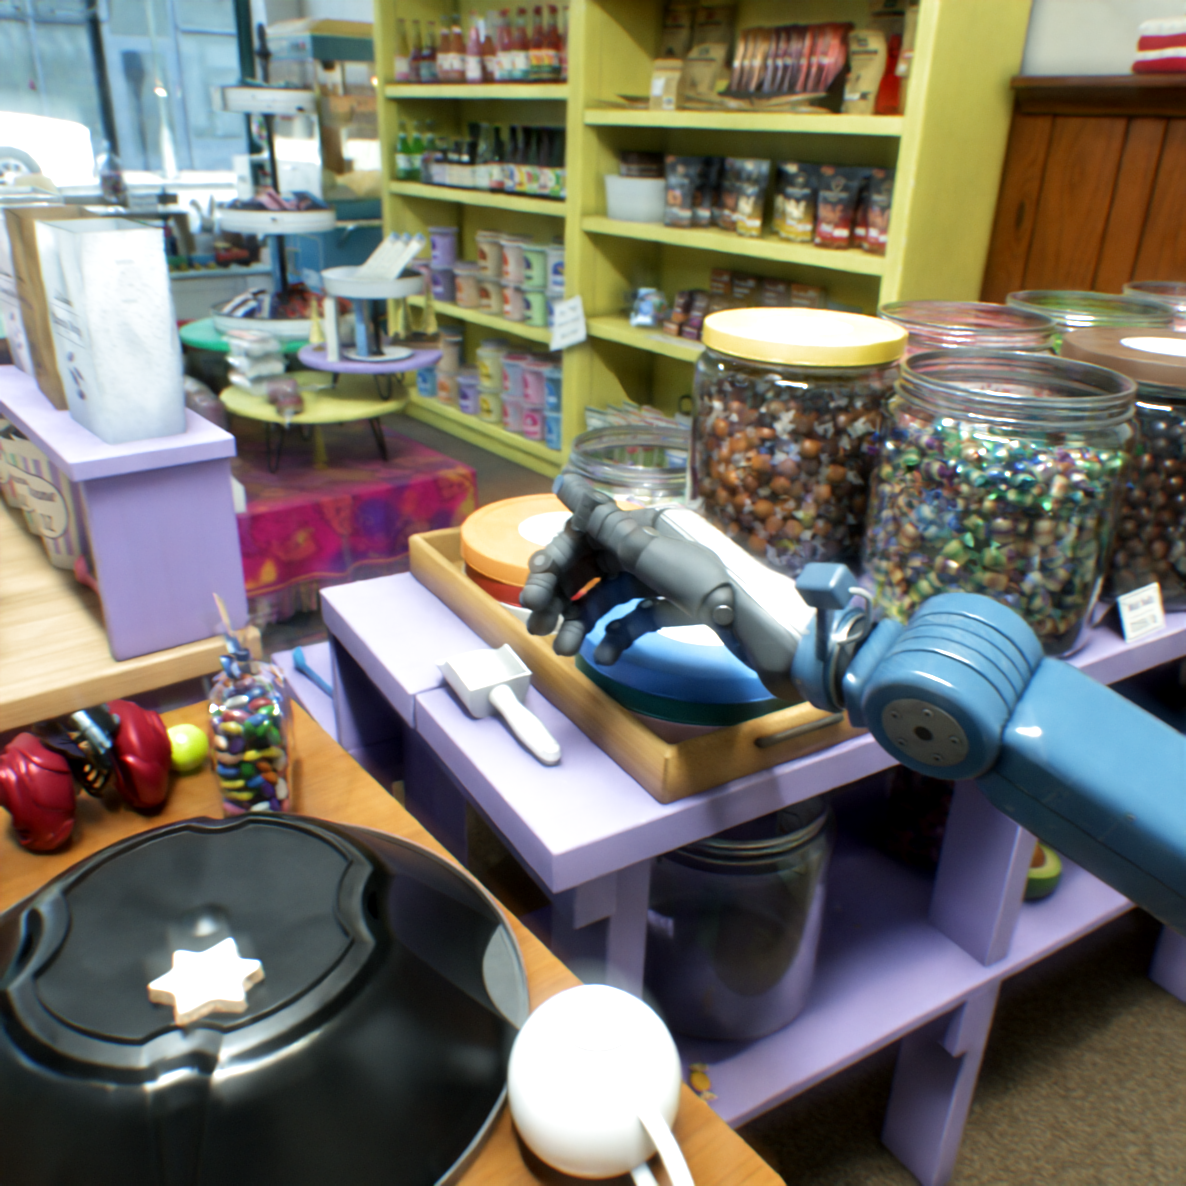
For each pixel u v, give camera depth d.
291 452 2.738
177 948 0.554
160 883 0.600
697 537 0.672
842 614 0.613
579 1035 0.507
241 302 2.775
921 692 0.550
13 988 0.529
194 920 0.569
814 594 0.522
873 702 0.578
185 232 5.142
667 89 3.072
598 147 3.376
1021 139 2.603
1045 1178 1.366
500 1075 0.567
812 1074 1.044
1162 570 1.067
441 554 1.120
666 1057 0.513
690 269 3.575
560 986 0.636
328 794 0.808
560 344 3.577
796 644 0.620
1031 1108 1.463
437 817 1.130
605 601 0.766
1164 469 1.029
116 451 0.844
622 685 0.818
